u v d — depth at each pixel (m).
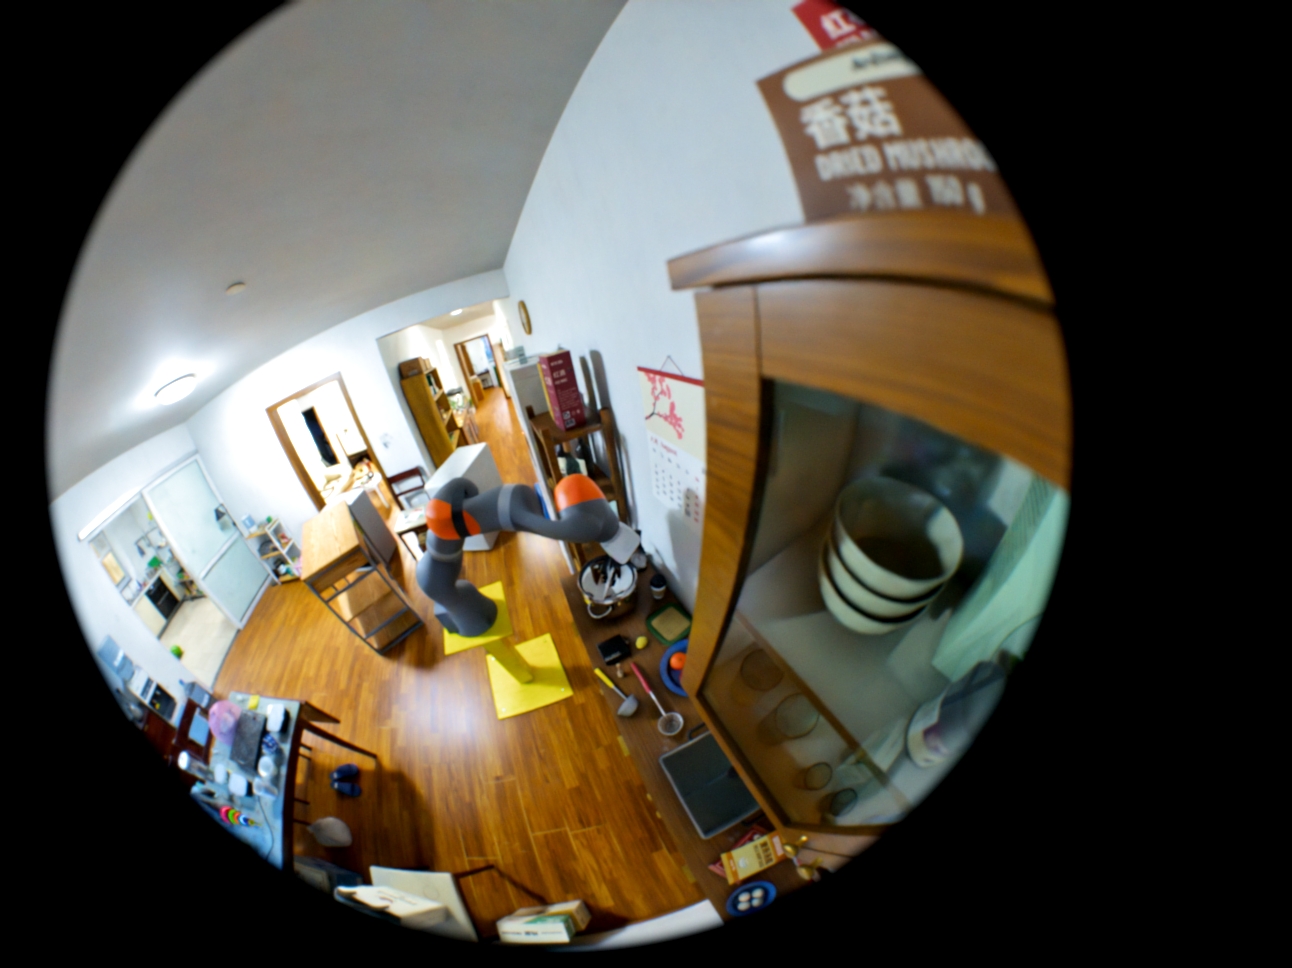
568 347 1.385
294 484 2.554
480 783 0.813
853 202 0.054
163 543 1.597
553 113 0.524
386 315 2.358
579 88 0.407
